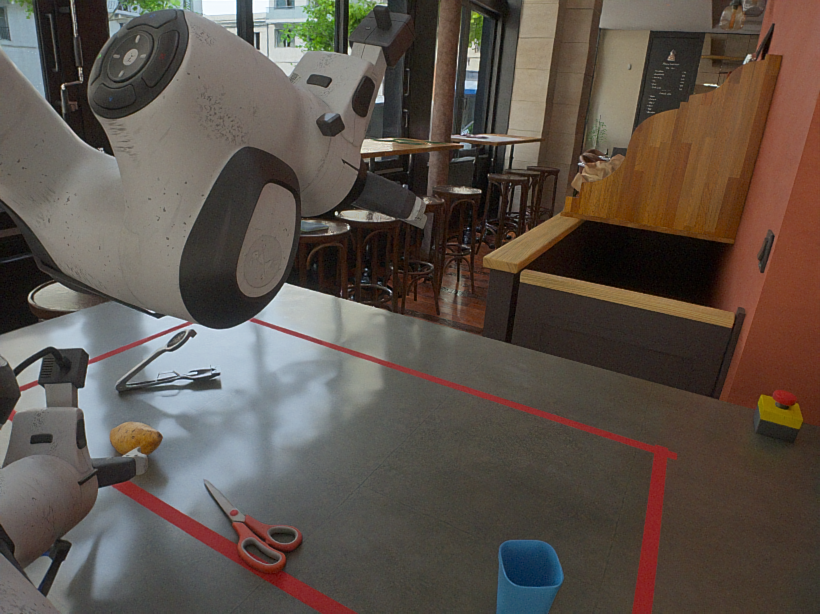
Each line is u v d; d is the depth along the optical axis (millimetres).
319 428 920
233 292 301
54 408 529
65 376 559
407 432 927
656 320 1529
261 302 326
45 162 305
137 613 565
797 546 715
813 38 1291
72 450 517
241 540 662
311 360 1155
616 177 2342
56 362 550
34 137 294
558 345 1701
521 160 6893
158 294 299
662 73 11005
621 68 11374
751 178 2103
